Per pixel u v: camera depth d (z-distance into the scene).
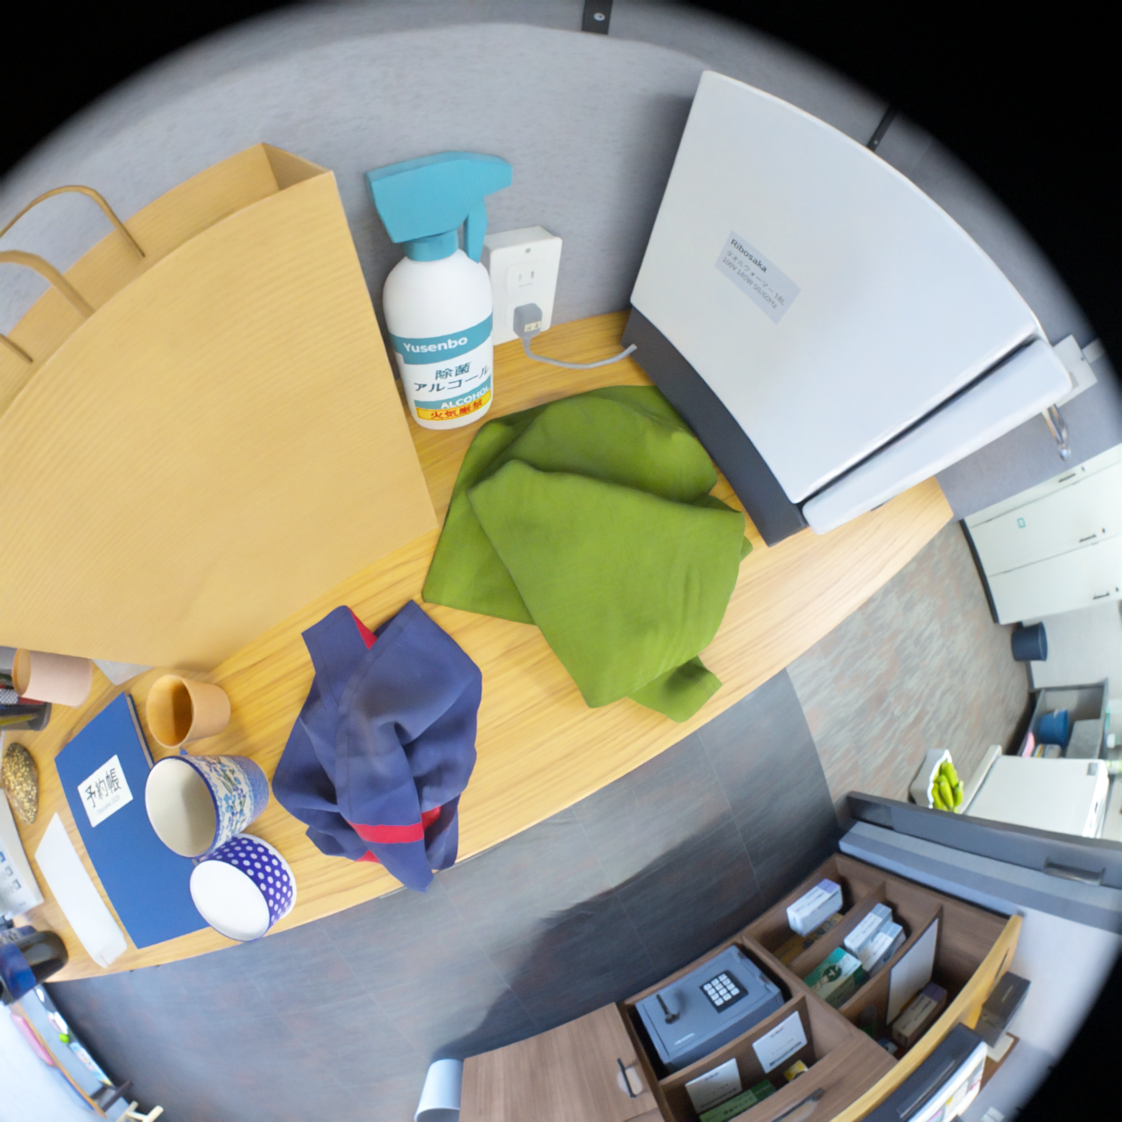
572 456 0.326
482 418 0.365
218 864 0.282
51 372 0.057
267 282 0.087
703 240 0.175
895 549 0.355
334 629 0.344
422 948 1.130
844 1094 0.304
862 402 0.161
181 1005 1.089
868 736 1.170
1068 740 0.775
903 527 0.358
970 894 0.467
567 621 0.317
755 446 0.281
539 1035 1.033
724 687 0.343
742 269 0.170
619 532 0.310
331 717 0.322
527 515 0.319
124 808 0.319
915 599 1.213
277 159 0.072
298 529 0.243
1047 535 0.630
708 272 0.197
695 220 0.164
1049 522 0.590
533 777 0.338
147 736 0.342
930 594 1.215
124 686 0.346
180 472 0.142
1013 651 1.171
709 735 1.179
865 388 0.152
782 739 1.175
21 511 0.087
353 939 1.132
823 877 1.054
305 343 0.123
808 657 1.196
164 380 0.097
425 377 0.283
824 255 0.108
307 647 0.347
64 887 0.319
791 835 1.147
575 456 0.328
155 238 0.088
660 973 1.114
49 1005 0.908
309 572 0.303
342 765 0.314
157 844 0.316
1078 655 0.658
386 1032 1.098
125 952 0.319
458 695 0.332
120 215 0.067
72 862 0.325
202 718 0.296
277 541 0.241
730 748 1.175
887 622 1.205
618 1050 0.829
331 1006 1.107
